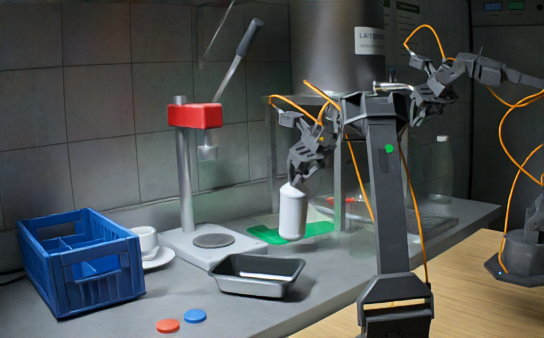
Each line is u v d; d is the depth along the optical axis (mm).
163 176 1359
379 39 1360
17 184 1075
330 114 970
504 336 715
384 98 677
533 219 915
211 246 1142
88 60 1167
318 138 1016
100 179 1229
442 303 869
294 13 1390
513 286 902
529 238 931
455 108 2492
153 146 1327
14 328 772
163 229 1331
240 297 937
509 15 2320
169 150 1363
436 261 1086
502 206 2530
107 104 1219
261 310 878
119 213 1234
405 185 1526
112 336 773
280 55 1603
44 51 1083
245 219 1485
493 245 1155
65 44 1118
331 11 1303
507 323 756
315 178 1726
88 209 1118
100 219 1055
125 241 892
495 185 2553
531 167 2360
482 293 891
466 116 2598
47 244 1056
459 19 2457
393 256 597
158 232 1321
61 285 808
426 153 2317
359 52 1324
